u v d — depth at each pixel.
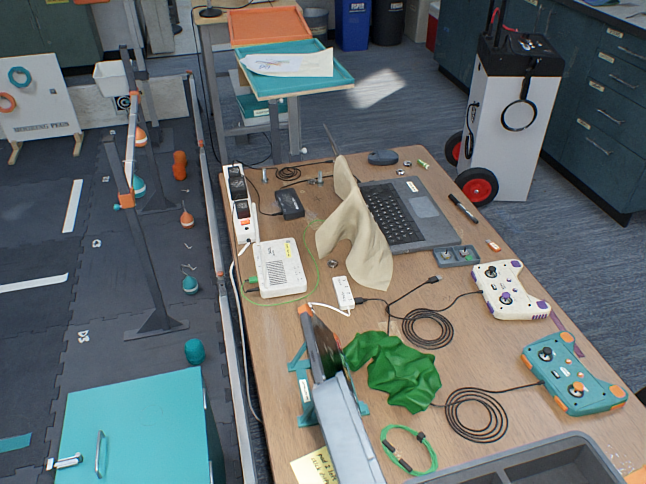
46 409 1.793
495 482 0.782
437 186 1.532
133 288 2.258
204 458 1.165
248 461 1.333
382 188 1.499
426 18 4.599
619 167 2.418
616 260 2.350
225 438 1.694
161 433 1.216
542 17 2.768
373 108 3.658
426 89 3.899
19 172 3.050
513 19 3.018
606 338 1.999
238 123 3.270
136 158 3.151
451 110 3.607
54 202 2.795
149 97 3.111
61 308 2.172
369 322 1.120
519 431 0.913
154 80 3.394
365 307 1.155
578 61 2.563
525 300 1.125
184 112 3.578
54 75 3.039
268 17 2.225
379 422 0.932
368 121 3.500
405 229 1.346
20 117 3.140
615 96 2.371
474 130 2.547
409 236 1.322
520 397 0.966
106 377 1.893
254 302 1.174
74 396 1.301
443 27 3.863
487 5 3.253
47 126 3.212
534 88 2.321
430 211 1.405
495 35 2.239
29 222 2.656
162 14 4.421
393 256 1.289
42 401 1.819
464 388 0.981
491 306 1.121
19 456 1.660
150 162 2.519
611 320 2.070
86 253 2.452
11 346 2.017
